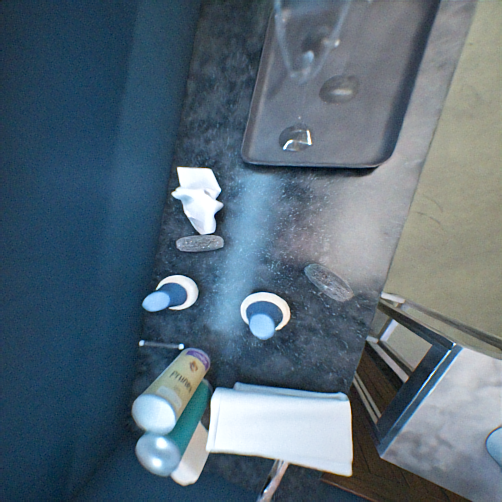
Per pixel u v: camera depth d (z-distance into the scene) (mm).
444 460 337
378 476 390
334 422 251
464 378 323
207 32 297
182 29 278
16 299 172
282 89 270
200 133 309
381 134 243
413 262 1001
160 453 234
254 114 275
